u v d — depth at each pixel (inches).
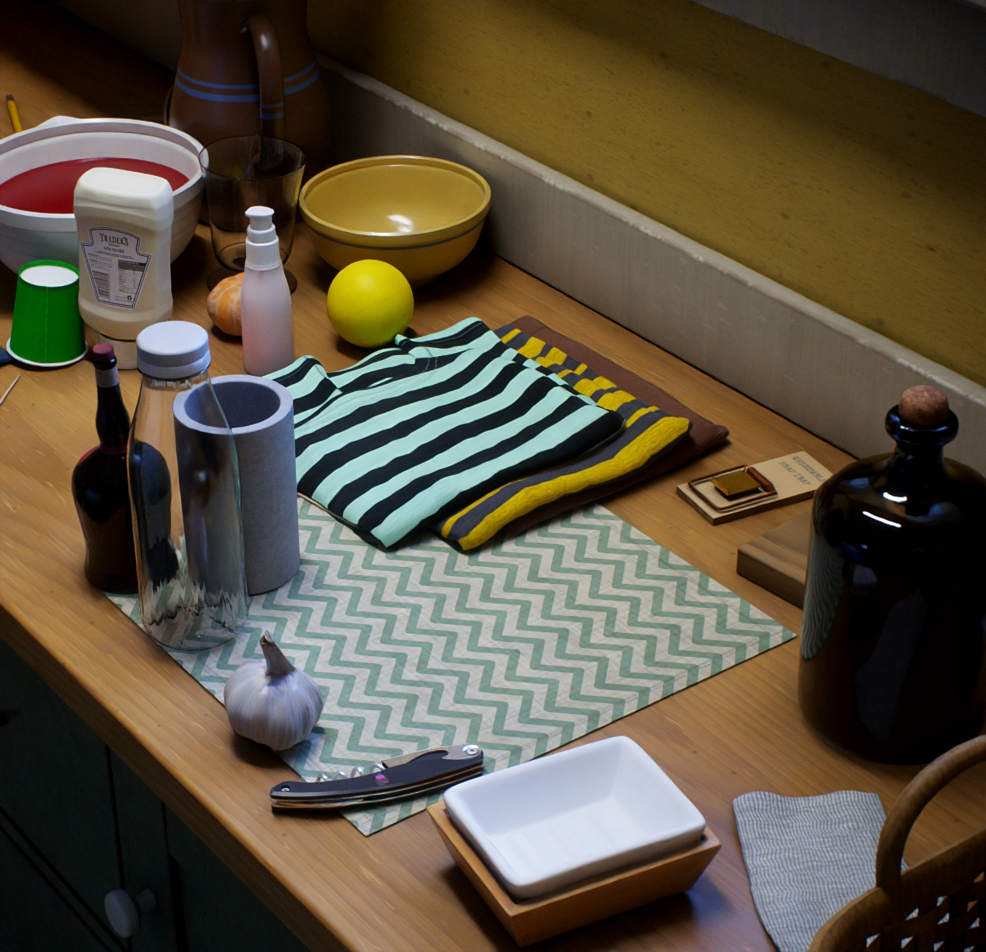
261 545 57.49
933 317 59.53
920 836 49.48
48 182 73.92
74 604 58.35
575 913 46.85
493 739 52.86
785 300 63.00
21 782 67.08
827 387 62.60
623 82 67.06
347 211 74.40
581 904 46.67
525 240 72.36
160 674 55.66
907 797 39.14
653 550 59.18
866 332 61.22
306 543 60.18
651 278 67.58
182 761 52.77
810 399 63.35
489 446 61.69
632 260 68.07
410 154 76.33
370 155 78.46
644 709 53.66
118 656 56.36
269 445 56.18
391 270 68.16
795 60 60.73
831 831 49.53
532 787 48.97
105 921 64.79
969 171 56.83
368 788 50.77
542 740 52.75
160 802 57.53
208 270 74.14
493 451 61.42
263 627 57.04
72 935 67.71
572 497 60.71
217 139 74.29
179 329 53.21
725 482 61.04
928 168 57.96
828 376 62.42
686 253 65.85
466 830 47.51
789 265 63.57
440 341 68.26
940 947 41.34
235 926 56.64
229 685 52.67
